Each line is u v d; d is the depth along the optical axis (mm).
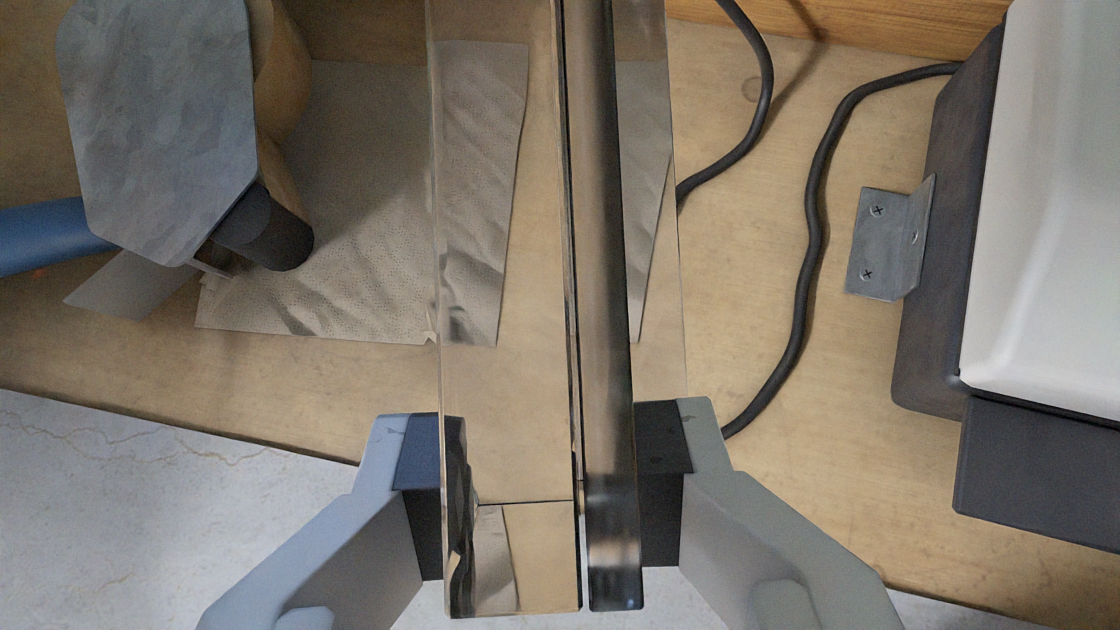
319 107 407
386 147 399
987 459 278
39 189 401
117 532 350
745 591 85
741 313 368
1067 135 244
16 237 347
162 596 342
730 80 401
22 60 422
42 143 409
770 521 81
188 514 351
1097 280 240
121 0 349
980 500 274
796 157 388
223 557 345
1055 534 271
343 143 400
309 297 379
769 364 361
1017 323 248
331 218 389
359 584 85
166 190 333
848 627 69
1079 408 268
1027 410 282
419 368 368
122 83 342
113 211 332
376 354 370
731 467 90
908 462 347
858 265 370
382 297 377
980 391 281
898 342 347
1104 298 241
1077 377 248
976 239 289
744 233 379
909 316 341
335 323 375
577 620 332
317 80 411
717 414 356
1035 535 336
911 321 337
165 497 353
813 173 379
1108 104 246
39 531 352
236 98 339
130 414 368
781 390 357
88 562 347
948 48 387
